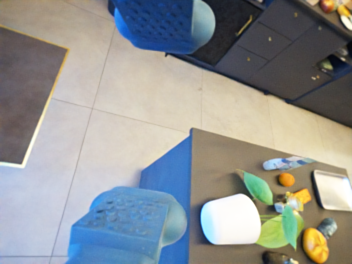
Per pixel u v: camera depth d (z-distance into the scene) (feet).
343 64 6.244
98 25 5.362
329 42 5.194
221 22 4.875
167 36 0.245
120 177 4.210
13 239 3.169
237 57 5.856
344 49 5.725
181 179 2.247
